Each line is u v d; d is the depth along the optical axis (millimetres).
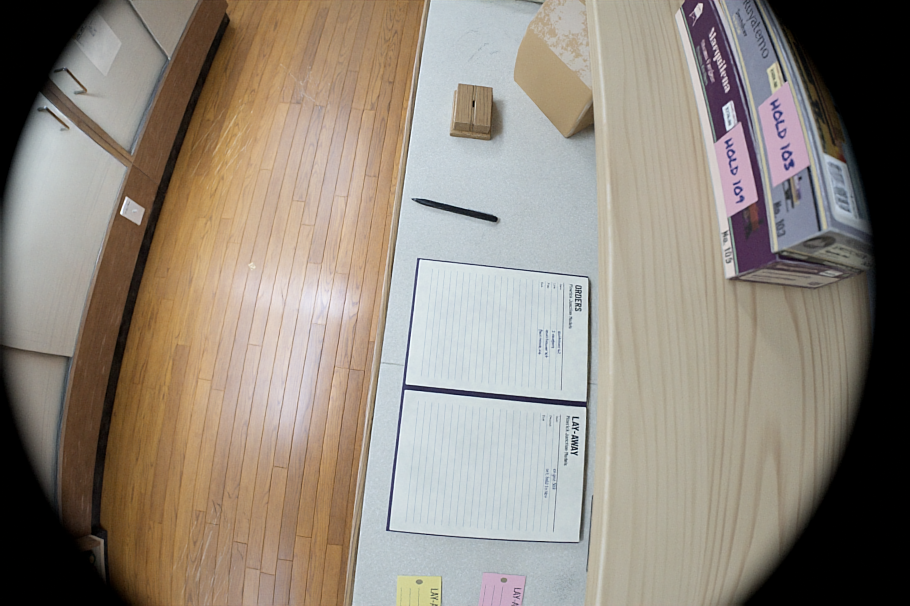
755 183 232
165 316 1435
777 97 209
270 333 1439
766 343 251
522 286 572
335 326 1456
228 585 1219
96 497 1229
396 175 1615
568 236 609
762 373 246
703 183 279
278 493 1307
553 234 609
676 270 261
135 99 1273
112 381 1334
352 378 1413
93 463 1199
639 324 251
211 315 1444
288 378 1403
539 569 493
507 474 509
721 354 248
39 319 966
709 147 279
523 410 530
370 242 1541
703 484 227
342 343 1442
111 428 1323
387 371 548
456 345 547
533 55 593
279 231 1536
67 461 1069
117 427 1326
